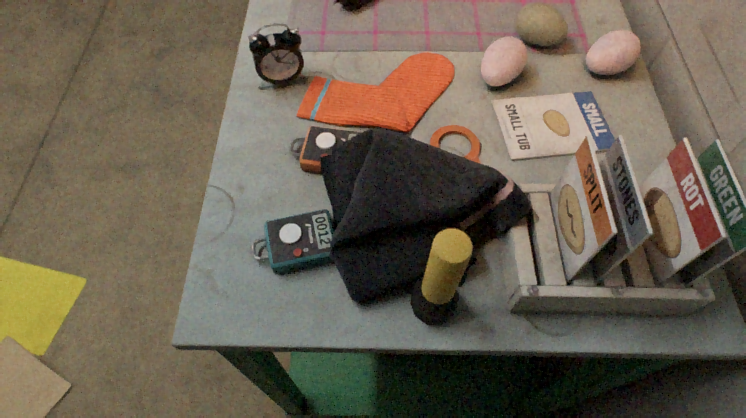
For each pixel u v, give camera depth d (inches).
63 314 54.96
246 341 19.82
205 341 19.82
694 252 16.81
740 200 16.27
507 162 24.50
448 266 15.47
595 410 35.38
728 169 16.85
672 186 18.12
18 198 63.02
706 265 17.88
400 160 20.54
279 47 24.52
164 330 54.14
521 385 43.70
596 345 19.77
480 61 28.22
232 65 75.65
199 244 22.09
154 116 70.25
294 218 21.70
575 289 18.81
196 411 49.82
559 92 26.98
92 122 69.65
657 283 19.02
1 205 62.47
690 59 25.33
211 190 23.59
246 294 20.86
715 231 15.80
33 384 50.55
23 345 53.15
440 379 43.96
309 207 23.11
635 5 30.81
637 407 29.82
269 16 30.24
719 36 23.22
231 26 80.34
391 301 20.71
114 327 54.30
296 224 21.54
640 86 27.22
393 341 19.83
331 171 22.76
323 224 21.52
